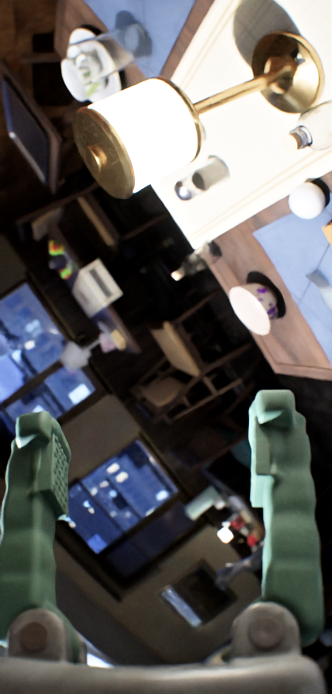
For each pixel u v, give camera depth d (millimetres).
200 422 3809
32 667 75
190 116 277
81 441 3506
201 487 3824
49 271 3397
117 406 3596
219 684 68
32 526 125
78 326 3476
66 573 3463
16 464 148
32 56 1123
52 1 1070
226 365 3437
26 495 135
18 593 103
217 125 501
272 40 320
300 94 342
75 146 1610
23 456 152
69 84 649
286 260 574
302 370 746
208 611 3883
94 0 492
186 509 2971
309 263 532
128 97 266
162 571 3738
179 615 3773
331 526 3654
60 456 159
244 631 86
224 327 2953
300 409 2679
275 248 577
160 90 269
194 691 67
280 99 367
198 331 3506
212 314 2994
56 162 1311
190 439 2942
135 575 3641
